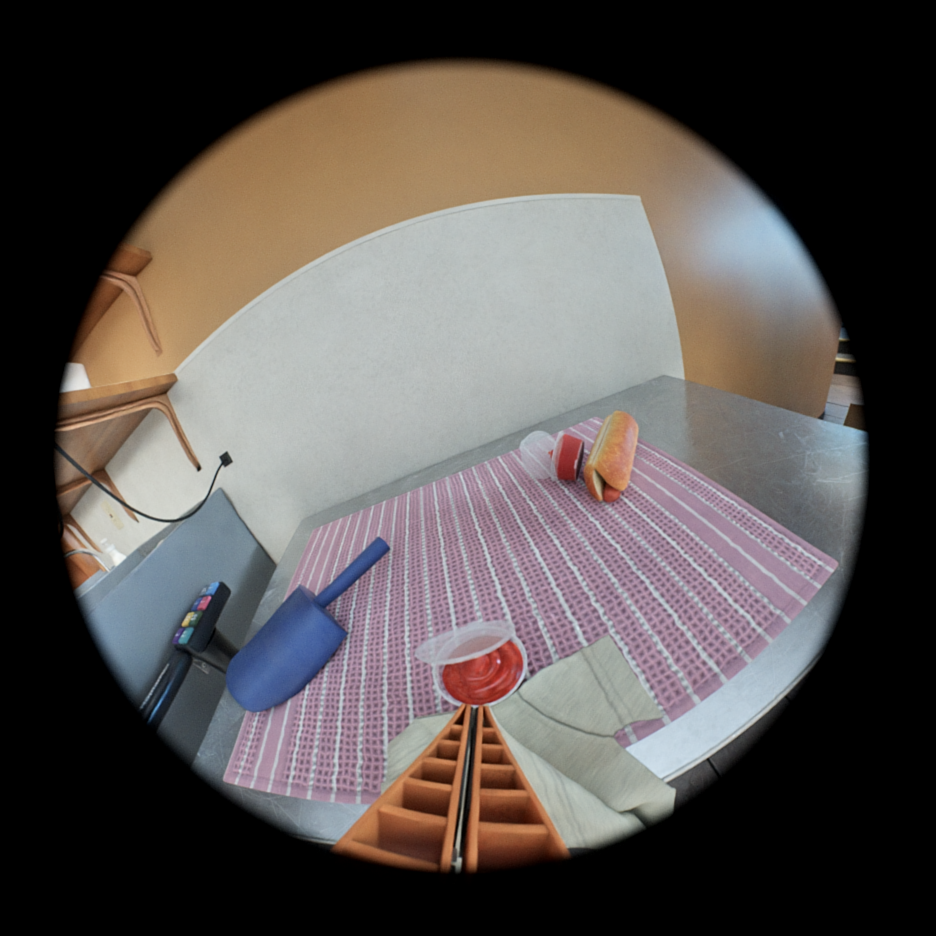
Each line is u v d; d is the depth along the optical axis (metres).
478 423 0.520
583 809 0.054
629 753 0.073
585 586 0.195
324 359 0.431
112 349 0.284
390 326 0.428
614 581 0.186
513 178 0.327
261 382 0.421
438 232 0.367
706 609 0.122
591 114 0.249
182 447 0.411
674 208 0.352
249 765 0.097
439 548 0.306
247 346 0.386
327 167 0.268
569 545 0.241
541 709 0.119
